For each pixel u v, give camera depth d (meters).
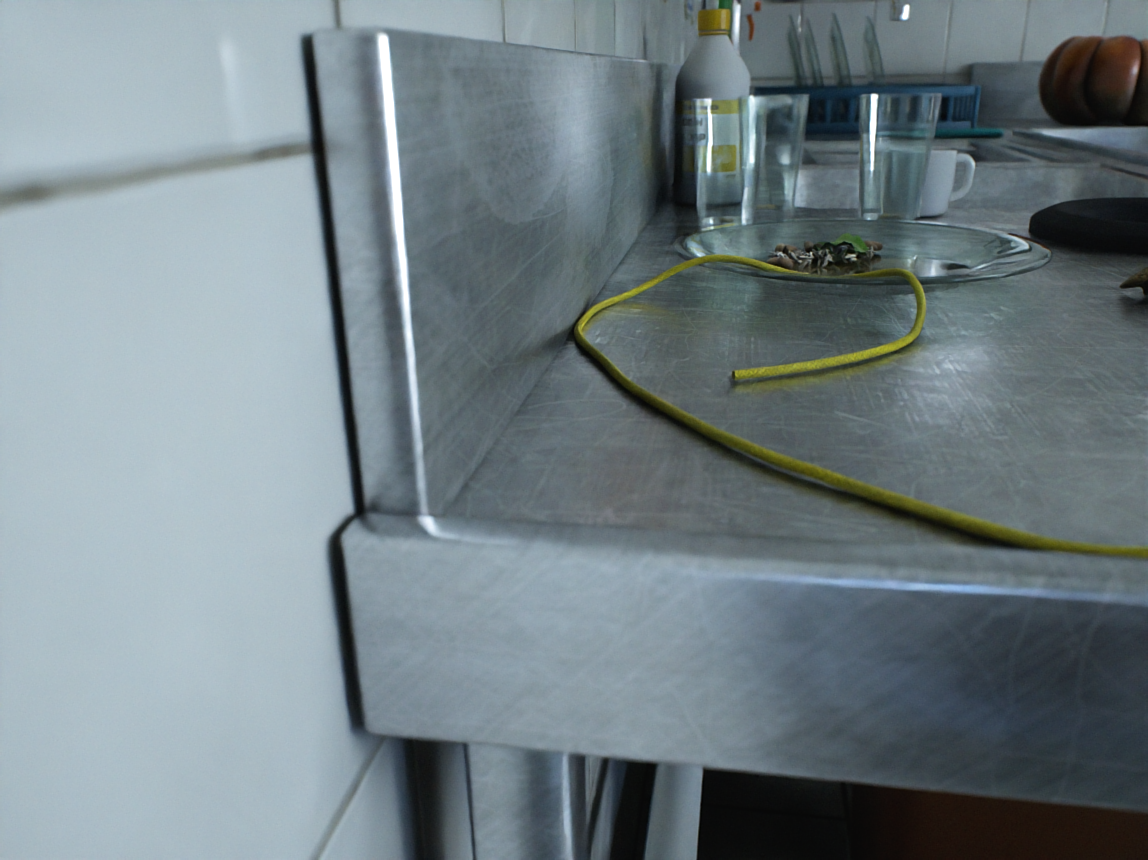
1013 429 0.380
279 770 0.256
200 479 0.212
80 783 0.177
